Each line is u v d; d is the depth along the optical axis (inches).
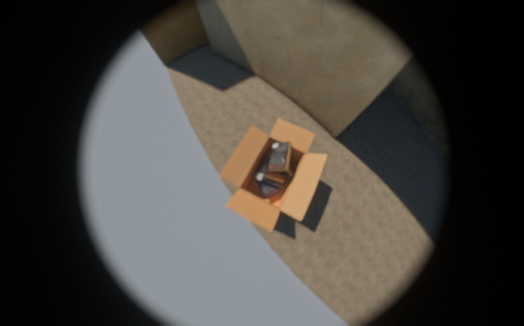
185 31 45.55
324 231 24.84
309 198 17.63
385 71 10.25
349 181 28.25
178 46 52.14
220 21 27.58
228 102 37.96
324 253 23.11
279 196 27.16
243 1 15.49
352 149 31.09
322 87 23.65
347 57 13.79
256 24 20.88
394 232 22.40
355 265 21.10
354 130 33.19
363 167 29.26
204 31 53.50
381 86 12.48
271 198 27.09
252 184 28.22
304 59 21.31
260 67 36.11
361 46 10.42
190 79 45.89
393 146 31.18
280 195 27.23
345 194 27.27
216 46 46.30
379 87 12.90
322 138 32.36
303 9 11.17
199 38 56.43
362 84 15.28
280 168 21.18
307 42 17.11
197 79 45.12
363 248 22.37
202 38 57.77
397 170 28.33
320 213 26.24
